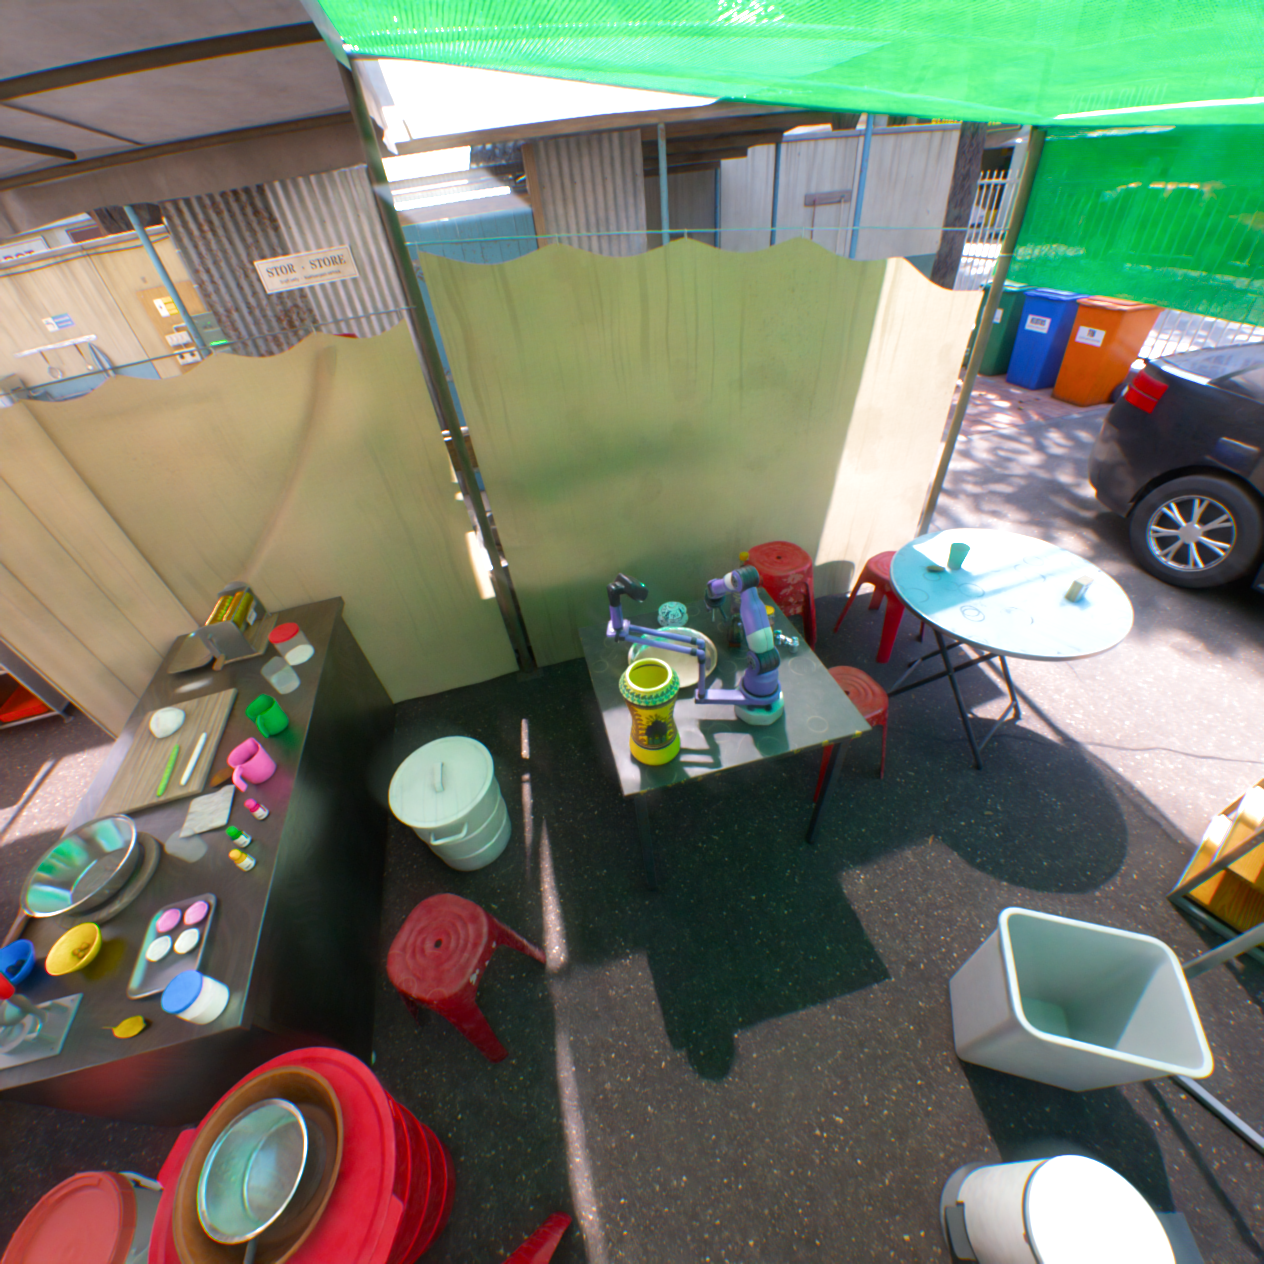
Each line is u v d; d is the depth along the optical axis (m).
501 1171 1.373
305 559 2.113
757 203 5.596
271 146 2.101
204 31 1.207
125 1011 1.048
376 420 1.860
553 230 3.643
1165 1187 1.183
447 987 1.343
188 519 1.917
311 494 1.955
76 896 1.258
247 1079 1.043
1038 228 1.865
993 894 1.764
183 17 1.118
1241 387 2.332
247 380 1.689
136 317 4.823
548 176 3.435
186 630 2.160
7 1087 0.953
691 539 2.542
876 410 2.325
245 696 1.770
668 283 1.808
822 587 2.993
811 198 5.674
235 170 2.108
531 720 2.604
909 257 6.361
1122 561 3.038
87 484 1.740
